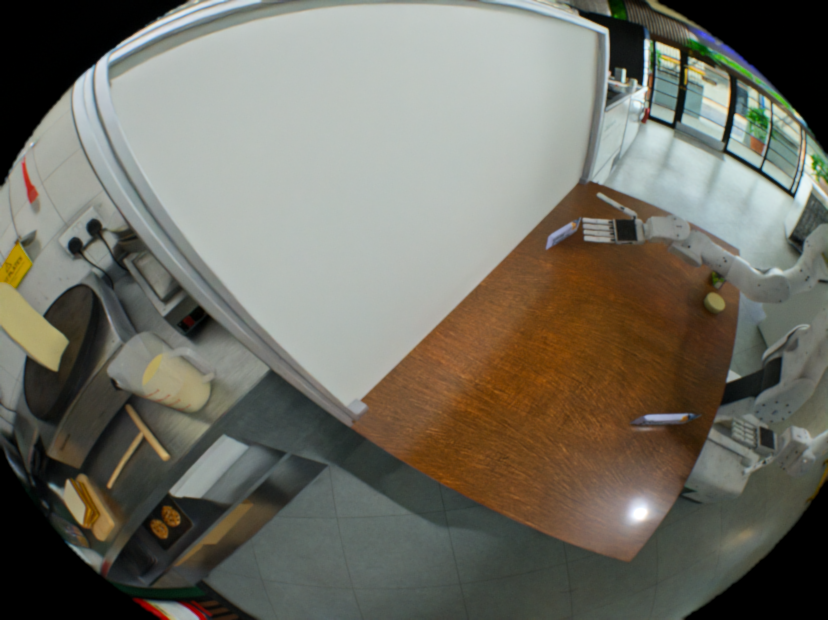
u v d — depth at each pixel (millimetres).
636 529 457
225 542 883
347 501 1153
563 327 769
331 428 901
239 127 210
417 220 500
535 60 443
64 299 503
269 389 596
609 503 510
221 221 258
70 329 437
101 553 234
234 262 296
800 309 1001
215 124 191
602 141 1553
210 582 816
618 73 2082
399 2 189
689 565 686
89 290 500
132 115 125
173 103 146
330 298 447
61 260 546
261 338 342
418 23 234
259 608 752
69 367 379
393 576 931
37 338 328
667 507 472
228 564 917
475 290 854
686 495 883
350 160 331
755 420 792
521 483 567
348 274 449
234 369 547
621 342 730
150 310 658
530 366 718
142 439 461
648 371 676
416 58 282
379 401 697
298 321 421
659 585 663
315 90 235
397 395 703
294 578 907
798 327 485
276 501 1017
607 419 624
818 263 374
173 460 439
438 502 1135
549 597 786
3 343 363
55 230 480
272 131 238
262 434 647
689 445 550
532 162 706
